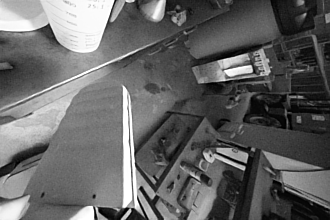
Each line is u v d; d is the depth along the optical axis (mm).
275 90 1857
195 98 1884
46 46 205
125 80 1250
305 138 1270
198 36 1695
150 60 1484
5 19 164
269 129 1564
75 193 73
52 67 205
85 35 167
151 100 1398
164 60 1624
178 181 778
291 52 3151
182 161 820
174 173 770
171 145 1295
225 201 1839
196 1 535
